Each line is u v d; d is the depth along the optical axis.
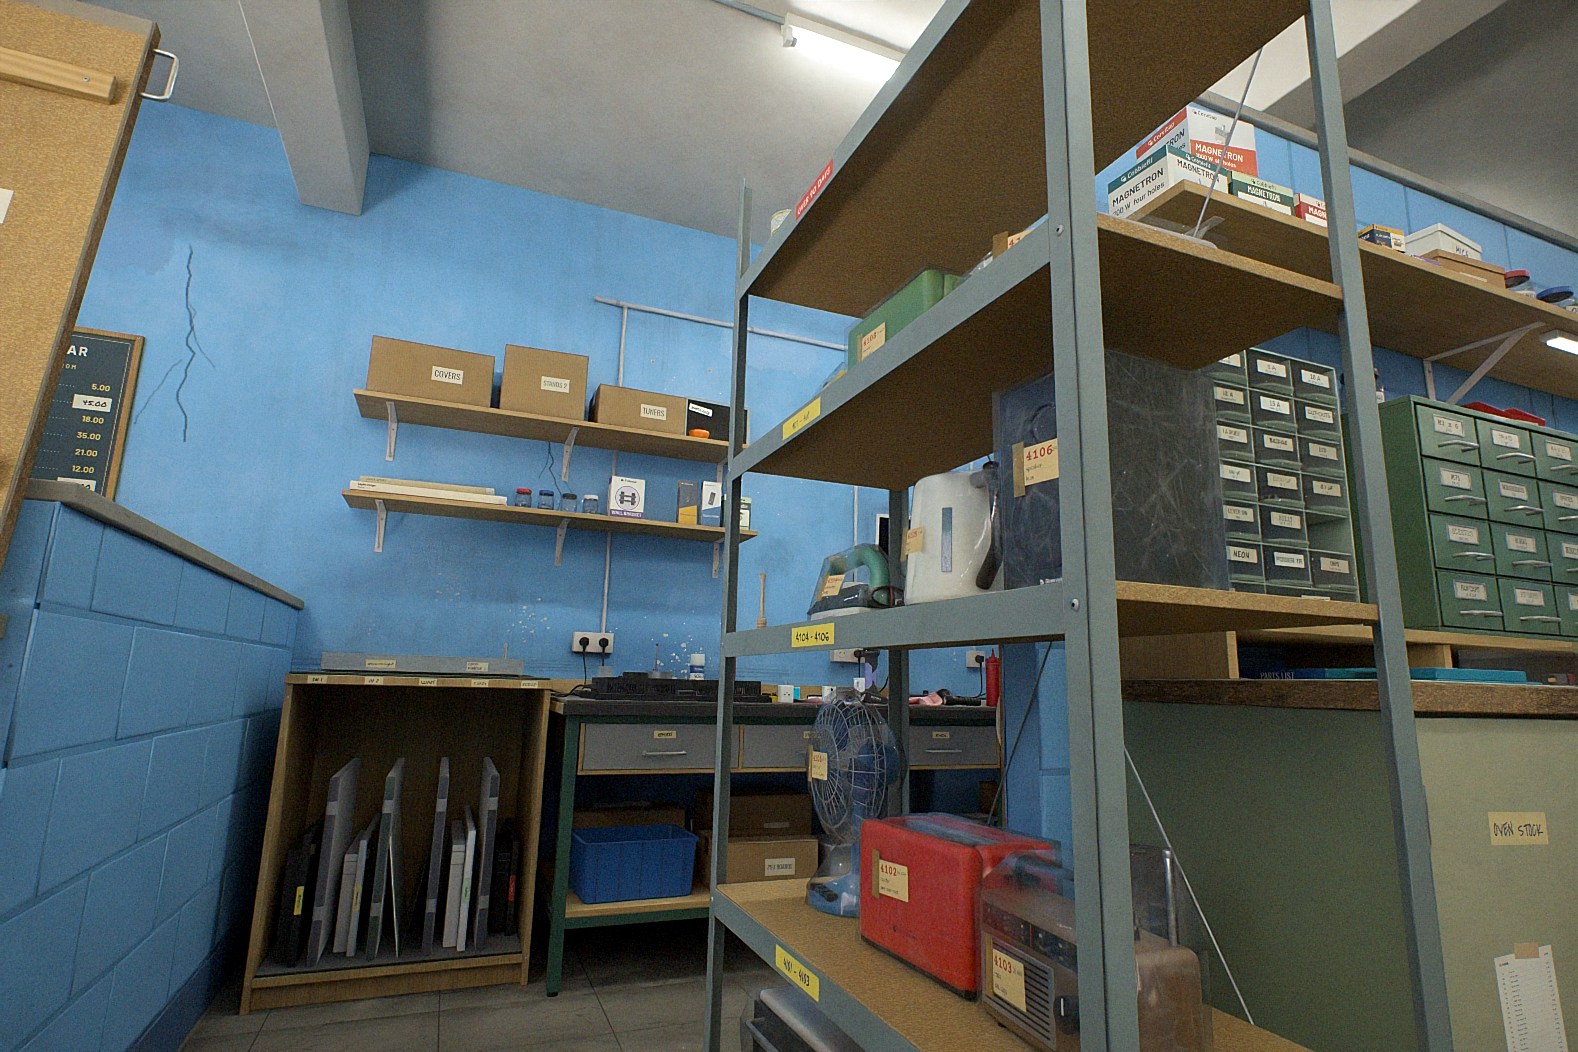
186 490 2.742
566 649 3.126
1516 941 0.882
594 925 2.303
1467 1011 0.834
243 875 2.377
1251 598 0.737
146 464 2.711
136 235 2.810
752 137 3.018
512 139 3.065
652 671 3.095
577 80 2.754
